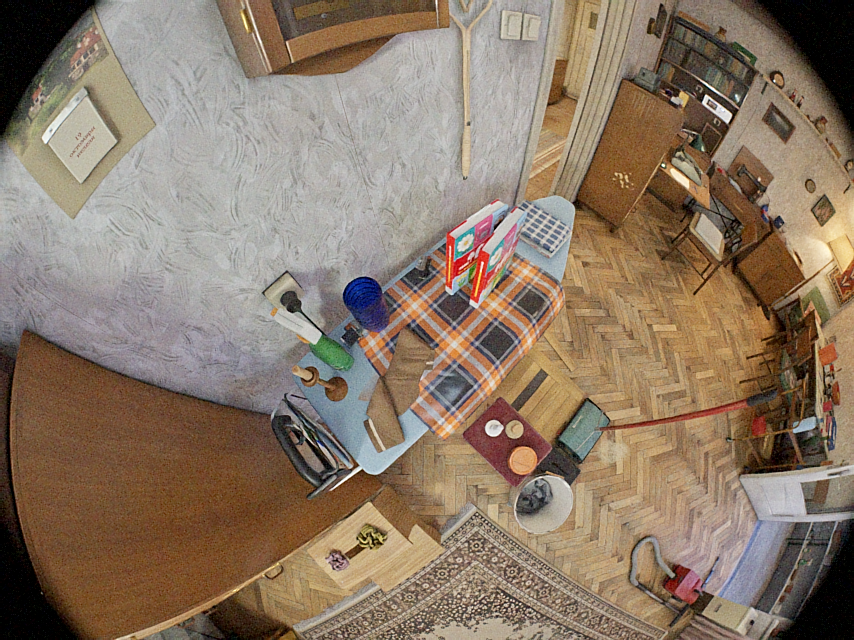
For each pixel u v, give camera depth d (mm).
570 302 1565
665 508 987
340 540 767
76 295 138
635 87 771
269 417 733
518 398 1364
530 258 694
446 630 841
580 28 1815
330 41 146
